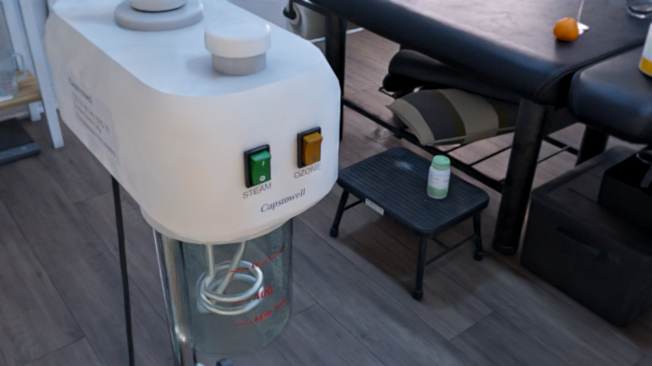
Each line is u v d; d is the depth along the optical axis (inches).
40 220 79.68
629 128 52.06
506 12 68.10
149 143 13.80
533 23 65.31
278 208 15.19
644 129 51.52
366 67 123.10
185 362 26.23
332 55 90.24
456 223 67.10
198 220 14.42
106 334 63.97
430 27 67.07
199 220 14.42
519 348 63.59
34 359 61.09
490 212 83.23
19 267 72.18
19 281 70.23
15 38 94.46
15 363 60.64
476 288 70.88
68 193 84.82
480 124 80.50
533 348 63.63
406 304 68.50
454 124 79.26
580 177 72.14
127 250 75.12
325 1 79.27
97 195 84.57
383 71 121.63
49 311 66.49
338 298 69.06
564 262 68.70
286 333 64.61
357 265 73.74
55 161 91.56
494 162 93.99
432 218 66.49
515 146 68.87
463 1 71.17
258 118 13.73
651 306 69.06
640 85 53.60
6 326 64.59
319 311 67.34
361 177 72.91
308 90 14.48
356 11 74.70
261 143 13.95
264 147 13.89
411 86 96.17
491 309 68.14
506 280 72.10
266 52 15.42
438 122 79.33
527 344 64.06
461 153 96.01
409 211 67.40
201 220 14.42
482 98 83.58
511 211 72.55
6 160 90.48
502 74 60.48
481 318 66.98
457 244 71.08
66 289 69.32
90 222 79.55
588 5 70.77
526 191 71.07
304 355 62.23
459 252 76.14
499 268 73.83
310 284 70.84
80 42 16.22
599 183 71.16
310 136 14.54
